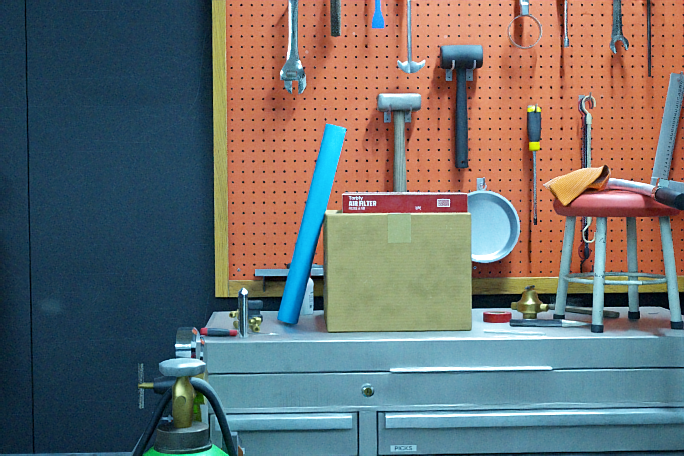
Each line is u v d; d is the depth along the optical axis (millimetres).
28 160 2887
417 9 2884
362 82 2886
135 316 2912
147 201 2900
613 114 2916
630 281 2399
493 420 2302
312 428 2288
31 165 2884
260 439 2319
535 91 2905
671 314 2442
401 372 2325
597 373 2341
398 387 2326
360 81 2886
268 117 2880
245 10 2866
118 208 2898
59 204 2891
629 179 2925
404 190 2843
